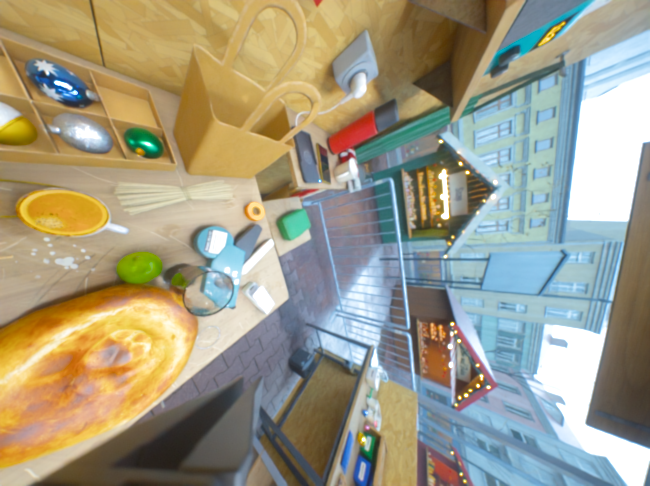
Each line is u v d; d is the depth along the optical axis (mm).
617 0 313
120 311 205
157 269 240
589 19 346
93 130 194
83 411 182
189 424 65
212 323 335
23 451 148
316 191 1100
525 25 227
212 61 198
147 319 230
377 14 254
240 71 298
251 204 414
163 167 274
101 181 226
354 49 289
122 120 227
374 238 4767
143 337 235
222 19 217
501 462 2101
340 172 605
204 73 210
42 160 182
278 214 794
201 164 288
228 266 335
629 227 527
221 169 333
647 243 513
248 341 1251
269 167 843
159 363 242
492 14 188
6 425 142
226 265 332
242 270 370
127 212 245
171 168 285
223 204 374
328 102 444
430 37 314
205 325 323
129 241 245
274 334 1468
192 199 322
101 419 192
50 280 187
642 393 603
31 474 167
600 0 303
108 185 231
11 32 176
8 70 172
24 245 176
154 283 266
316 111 219
